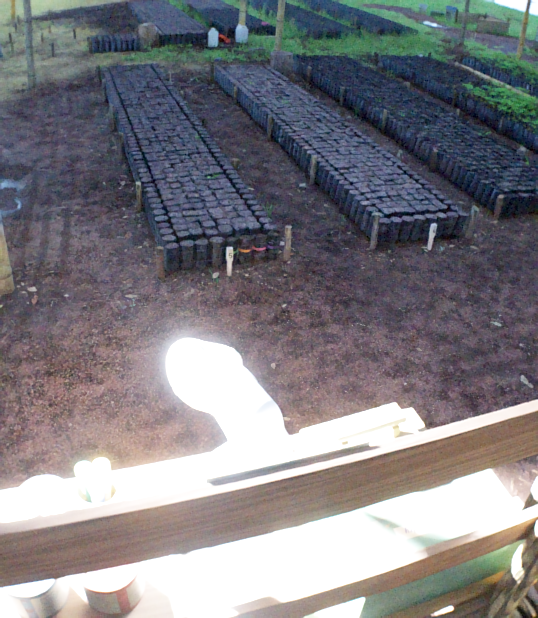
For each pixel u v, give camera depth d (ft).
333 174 14.651
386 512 3.763
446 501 3.846
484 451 2.634
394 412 4.903
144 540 2.187
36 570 2.098
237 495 2.203
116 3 44.707
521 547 3.498
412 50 32.991
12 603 2.522
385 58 27.639
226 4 40.762
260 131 18.832
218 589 3.479
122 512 2.065
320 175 15.315
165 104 18.927
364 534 3.618
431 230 12.763
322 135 17.044
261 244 11.887
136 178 14.703
